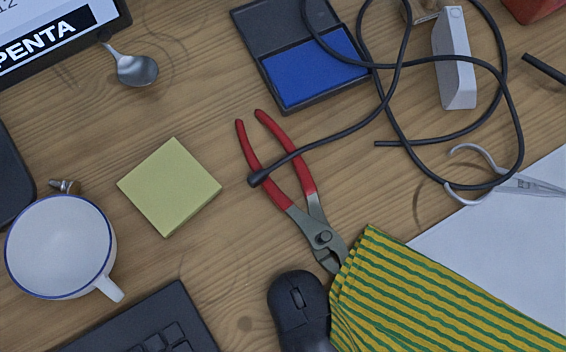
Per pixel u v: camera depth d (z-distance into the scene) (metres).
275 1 0.647
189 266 0.551
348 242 0.562
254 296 0.543
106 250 0.541
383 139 0.598
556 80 0.606
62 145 0.589
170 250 0.555
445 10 0.585
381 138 0.598
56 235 0.547
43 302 0.537
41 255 0.538
